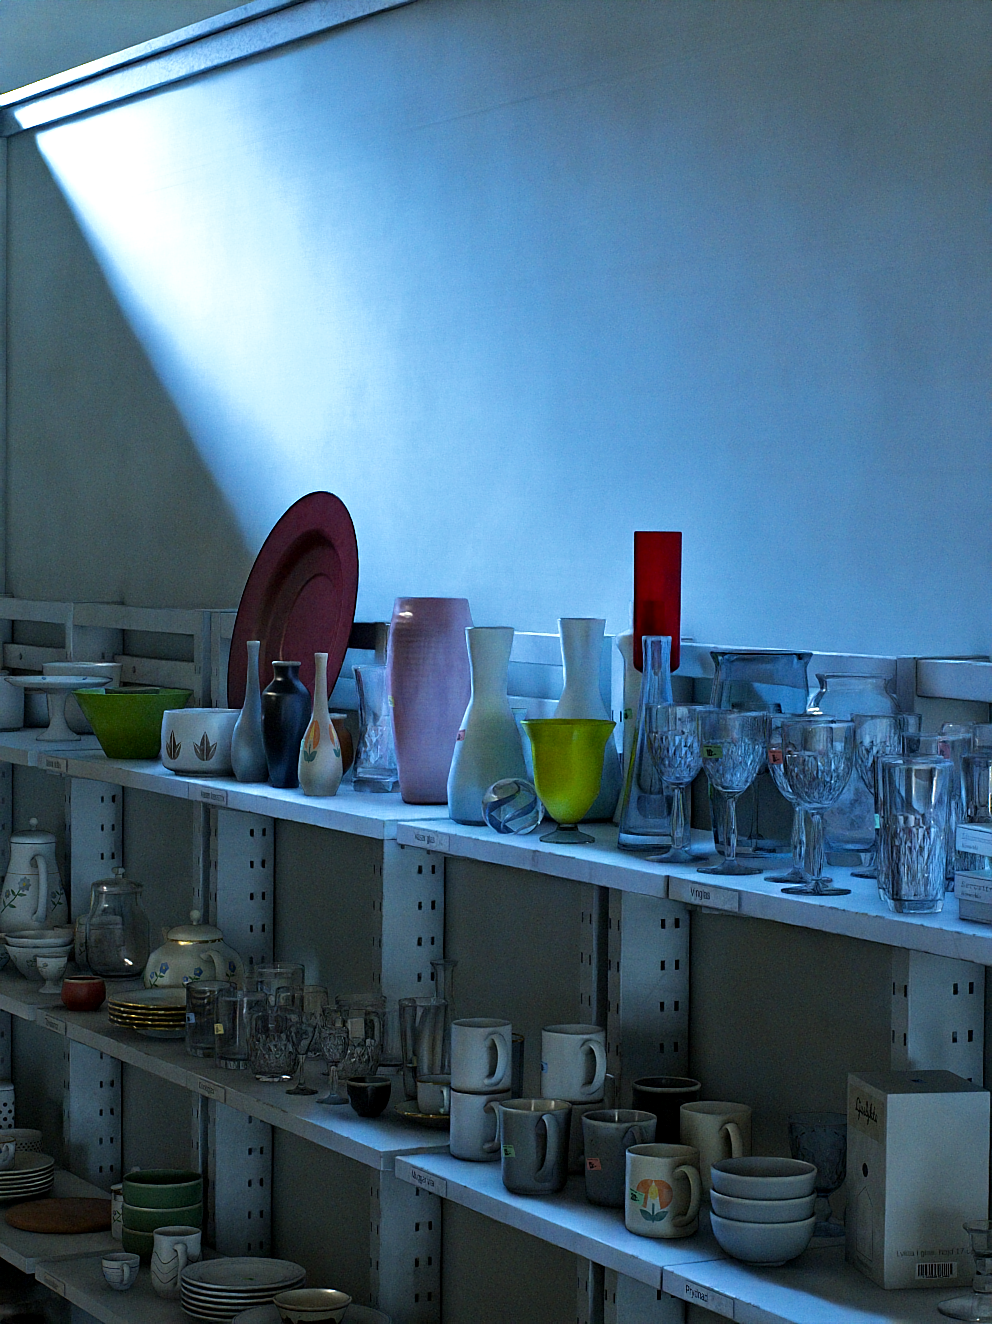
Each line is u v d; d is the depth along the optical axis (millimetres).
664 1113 3494
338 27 4616
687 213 3744
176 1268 4502
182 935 4638
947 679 3126
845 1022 3465
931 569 3312
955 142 3266
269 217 4848
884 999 3398
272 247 4839
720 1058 3699
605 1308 3749
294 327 4768
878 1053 3409
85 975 4729
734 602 3660
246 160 4925
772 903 2896
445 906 4335
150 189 5291
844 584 3457
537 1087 4103
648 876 3091
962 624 3264
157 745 4573
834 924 2806
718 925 3699
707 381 3708
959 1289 2995
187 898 5177
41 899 5278
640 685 3540
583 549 3978
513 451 4143
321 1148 4713
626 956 3710
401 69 4430
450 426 4306
